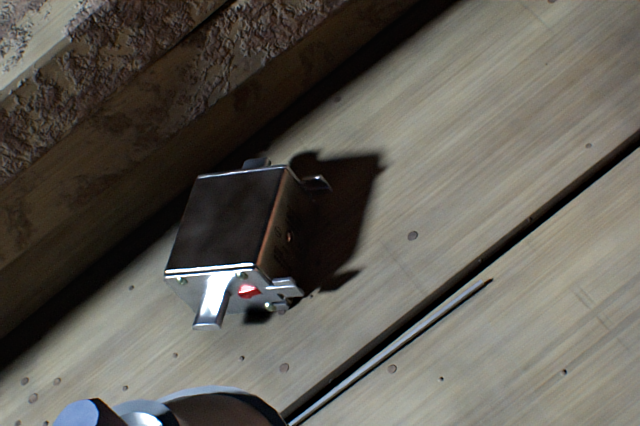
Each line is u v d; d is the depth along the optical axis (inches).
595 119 24.97
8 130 25.06
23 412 27.09
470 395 22.98
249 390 25.04
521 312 23.42
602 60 25.62
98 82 25.37
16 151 25.32
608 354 22.30
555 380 22.46
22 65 24.75
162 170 27.81
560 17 26.62
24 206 26.36
